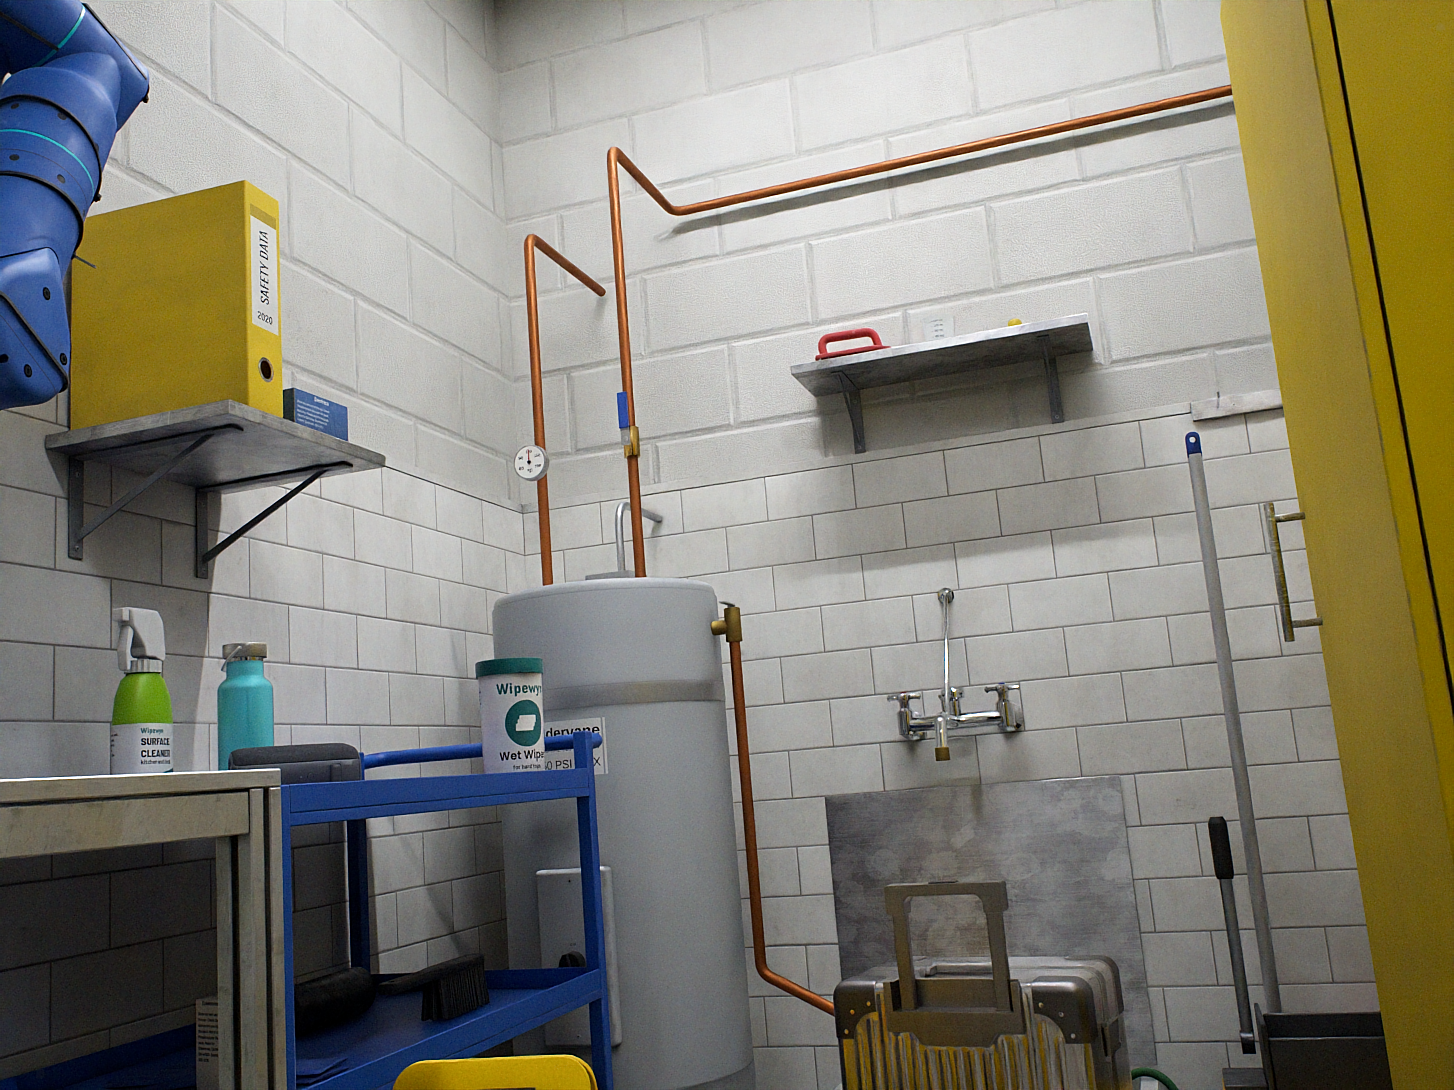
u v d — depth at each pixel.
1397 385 1.057
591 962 2.086
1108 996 1.791
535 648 2.441
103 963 1.752
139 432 1.726
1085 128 2.821
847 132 2.999
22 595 1.704
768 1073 2.747
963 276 2.862
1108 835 2.592
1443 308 1.049
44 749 1.705
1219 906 2.514
